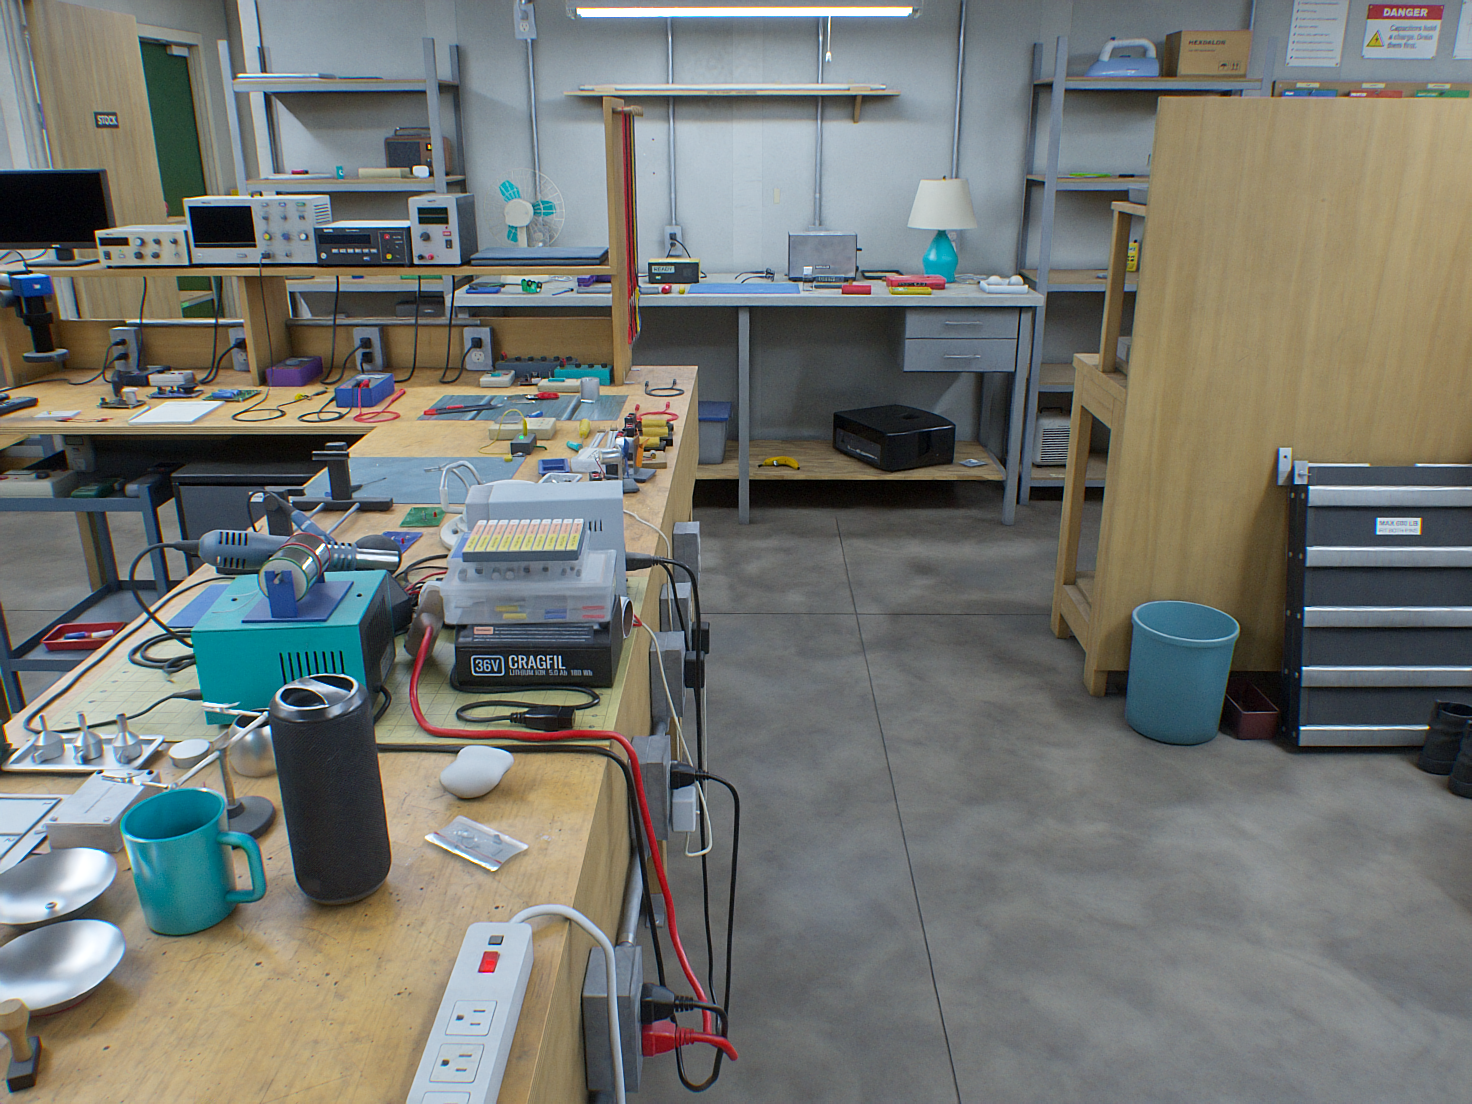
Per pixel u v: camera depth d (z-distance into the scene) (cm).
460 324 310.6
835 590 390.4
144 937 93.2
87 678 137.4
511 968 85.4
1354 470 282.1
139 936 93.3
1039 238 480.0
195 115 766.7
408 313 480.2
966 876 241.0
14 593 388.9
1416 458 290.6
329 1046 82.1
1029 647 347.3
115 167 533.5
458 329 312.6
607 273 281.5
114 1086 78.5
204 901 93.0
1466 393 284.7
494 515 151.7
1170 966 214.6
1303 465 281.1
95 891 97.7
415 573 169.9
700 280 464.2
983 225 478.6
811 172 472.3
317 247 279.4
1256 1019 201.6
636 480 213.0
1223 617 296.0
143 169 561.2
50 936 90.5
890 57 456.8
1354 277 275.4
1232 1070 190.6
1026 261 483.3
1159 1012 203.4
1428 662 285.2
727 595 386.4
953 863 245.3
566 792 113.8
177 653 143.4
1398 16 448.5
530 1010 85.5
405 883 100.0
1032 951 218.8
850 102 462.8
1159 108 263.3
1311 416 287.3
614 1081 105.1
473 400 277.4
